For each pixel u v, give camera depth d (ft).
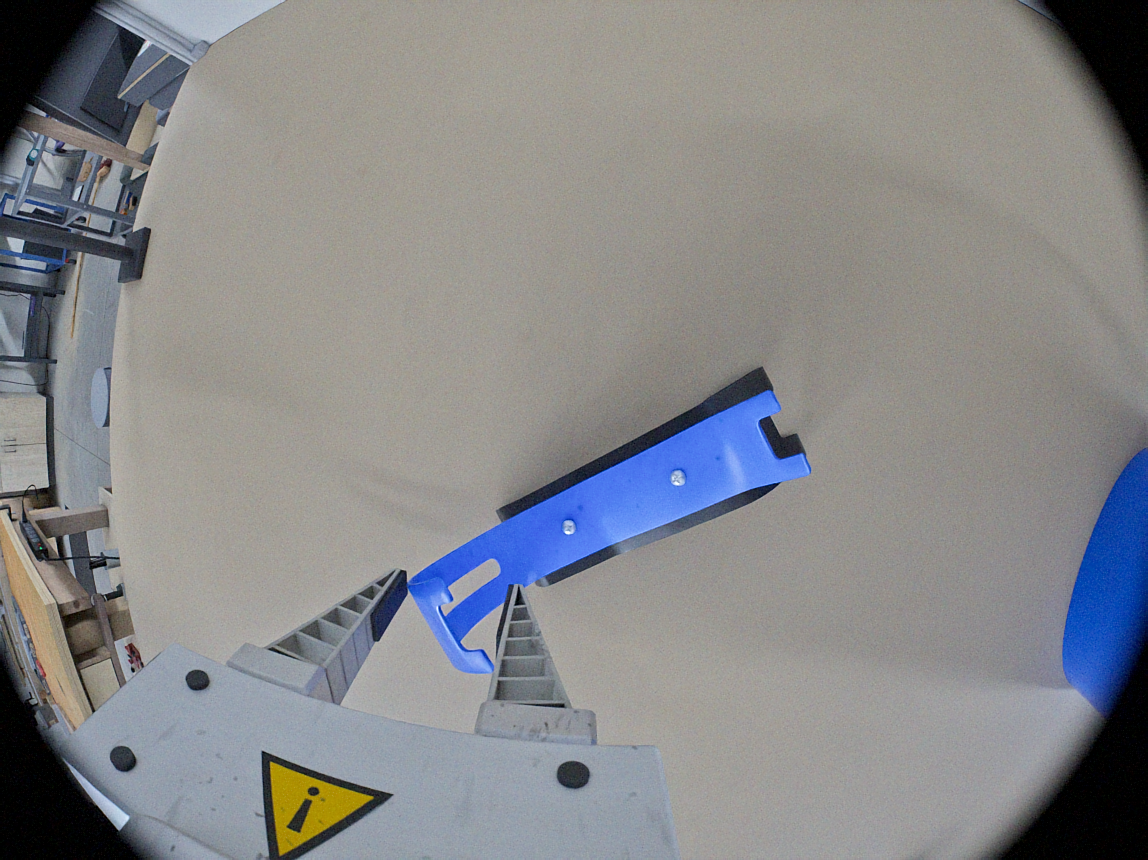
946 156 0.654
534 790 0.208
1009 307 0.634
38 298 5.668
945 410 0.677
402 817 0.173
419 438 0.891
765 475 0.579
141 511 1.164
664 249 0.789
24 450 5.538
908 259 0.689
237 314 1.016
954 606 0.662
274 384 0.980
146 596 1.189
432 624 0.477
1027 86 0.563
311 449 0.954
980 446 0.657
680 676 0.784
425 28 0.901
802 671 0.733
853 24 0.680
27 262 5.661
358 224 0.926
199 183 1.087
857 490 0.718
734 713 0.760
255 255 1.003
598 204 0.813
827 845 0.690
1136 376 0.517
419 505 0.893
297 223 0.970
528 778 0.217
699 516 0.668
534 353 0.840
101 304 5.744
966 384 0.665
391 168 0.910
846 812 0.688
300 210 0.969
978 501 0.656
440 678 0.892
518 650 0.410
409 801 0.185
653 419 0.796
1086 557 0.553
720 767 0.762
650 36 0.784
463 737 0.244
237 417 1.014
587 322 0.819
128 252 1.117
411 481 0.896
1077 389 0.585
